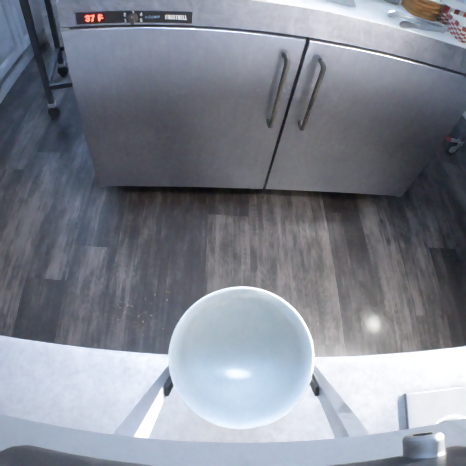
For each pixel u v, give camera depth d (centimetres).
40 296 116.5
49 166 148.6
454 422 6.7
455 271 147.6
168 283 127.1
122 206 142.2
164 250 134.1
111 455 6.1
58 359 25.0
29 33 123.4
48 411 22.7
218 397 17.2
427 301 137.1
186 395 15.3
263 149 120.6
